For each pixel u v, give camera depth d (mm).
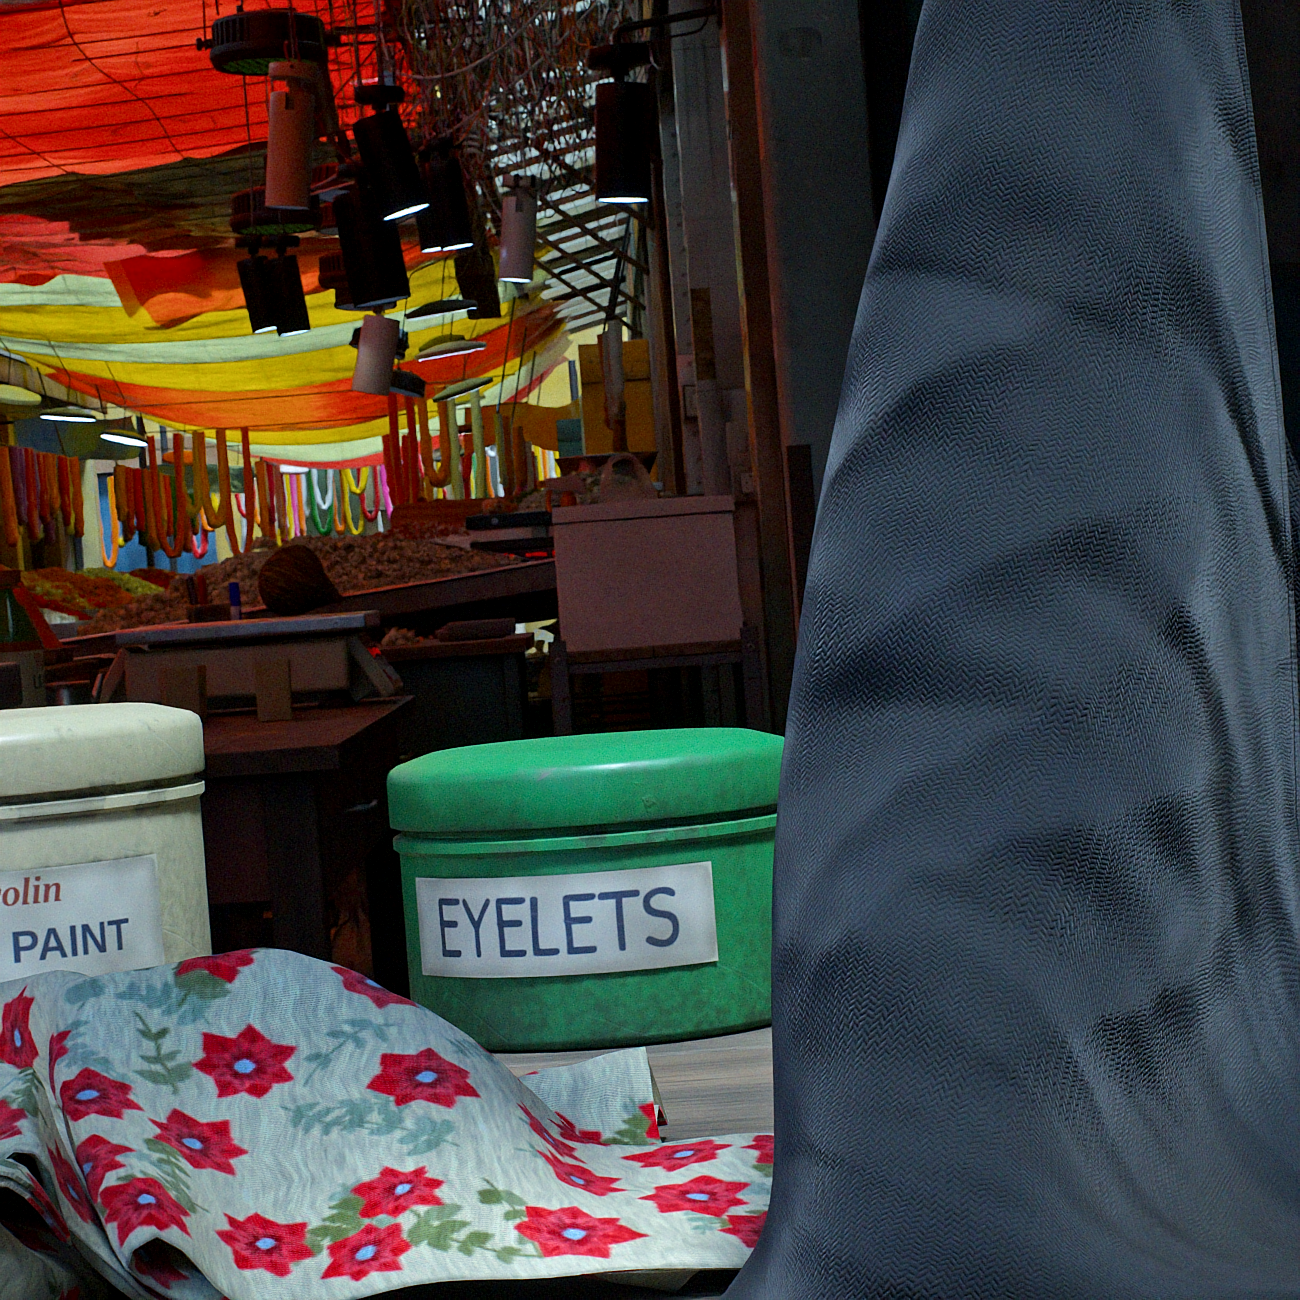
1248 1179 482
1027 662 451
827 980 443
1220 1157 478
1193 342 485
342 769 4332
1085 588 458
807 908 451
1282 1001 526
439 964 781
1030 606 454
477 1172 515
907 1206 423
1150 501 469
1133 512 466
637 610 6196
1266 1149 493
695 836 768
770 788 783
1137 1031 457
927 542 459
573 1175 533
